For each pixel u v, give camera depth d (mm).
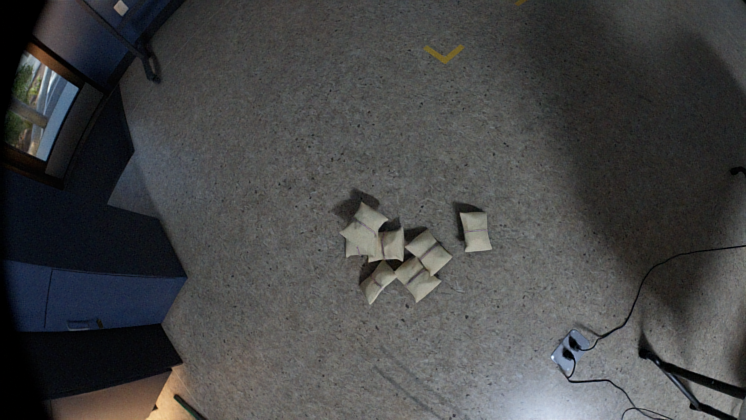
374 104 1067
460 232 983
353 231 879
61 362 256
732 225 999
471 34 1136
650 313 932
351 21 1150
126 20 745
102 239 551
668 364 771
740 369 863
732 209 1013
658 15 1223
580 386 884
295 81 1089
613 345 911
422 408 870
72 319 369
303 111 1062
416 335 919
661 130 1073
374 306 934
